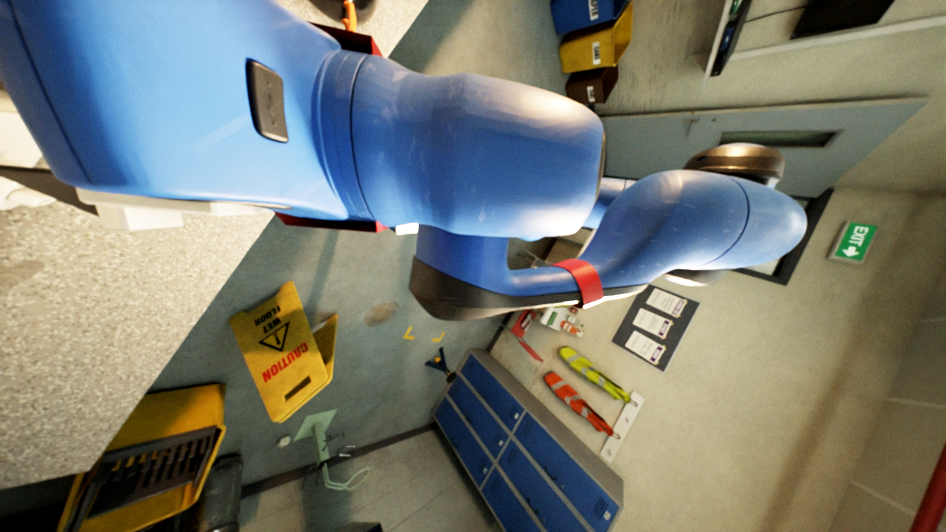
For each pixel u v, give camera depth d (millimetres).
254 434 1299
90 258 251
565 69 1924
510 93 94
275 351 913
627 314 2290
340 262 1269
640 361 2101
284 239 1054
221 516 1055
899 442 1237
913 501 1082
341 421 1720
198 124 55
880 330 1503
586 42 1665
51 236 231
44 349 252
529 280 204
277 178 74
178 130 52
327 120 82
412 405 2300
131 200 96
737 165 267
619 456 1924
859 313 1572
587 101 2063
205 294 326
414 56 1139
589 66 1792
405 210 110
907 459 1174
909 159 1521
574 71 1900
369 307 1511
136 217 115
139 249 271
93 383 285
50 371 260
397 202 105
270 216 343
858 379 1474
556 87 1985
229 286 982
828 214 1837
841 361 1534
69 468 298
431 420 2697
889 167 1607
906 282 1522
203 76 54
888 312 1513
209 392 1009
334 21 304
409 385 2139
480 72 1425
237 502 1143
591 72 1905
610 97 2252
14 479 271
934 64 1177
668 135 2145
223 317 1007
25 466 273
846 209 1796
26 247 224
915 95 1290
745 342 1801
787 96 1572
